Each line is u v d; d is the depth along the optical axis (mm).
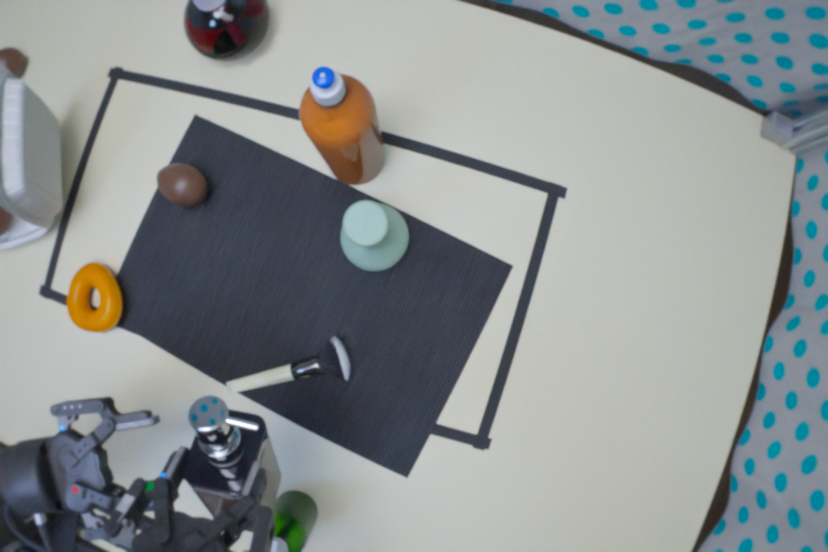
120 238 680
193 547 329
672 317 675
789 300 668
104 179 683
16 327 675
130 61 690
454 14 691
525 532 665
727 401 671
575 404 671
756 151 684
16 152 493
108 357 674
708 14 540
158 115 686
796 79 577
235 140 681
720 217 681
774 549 529
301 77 688
